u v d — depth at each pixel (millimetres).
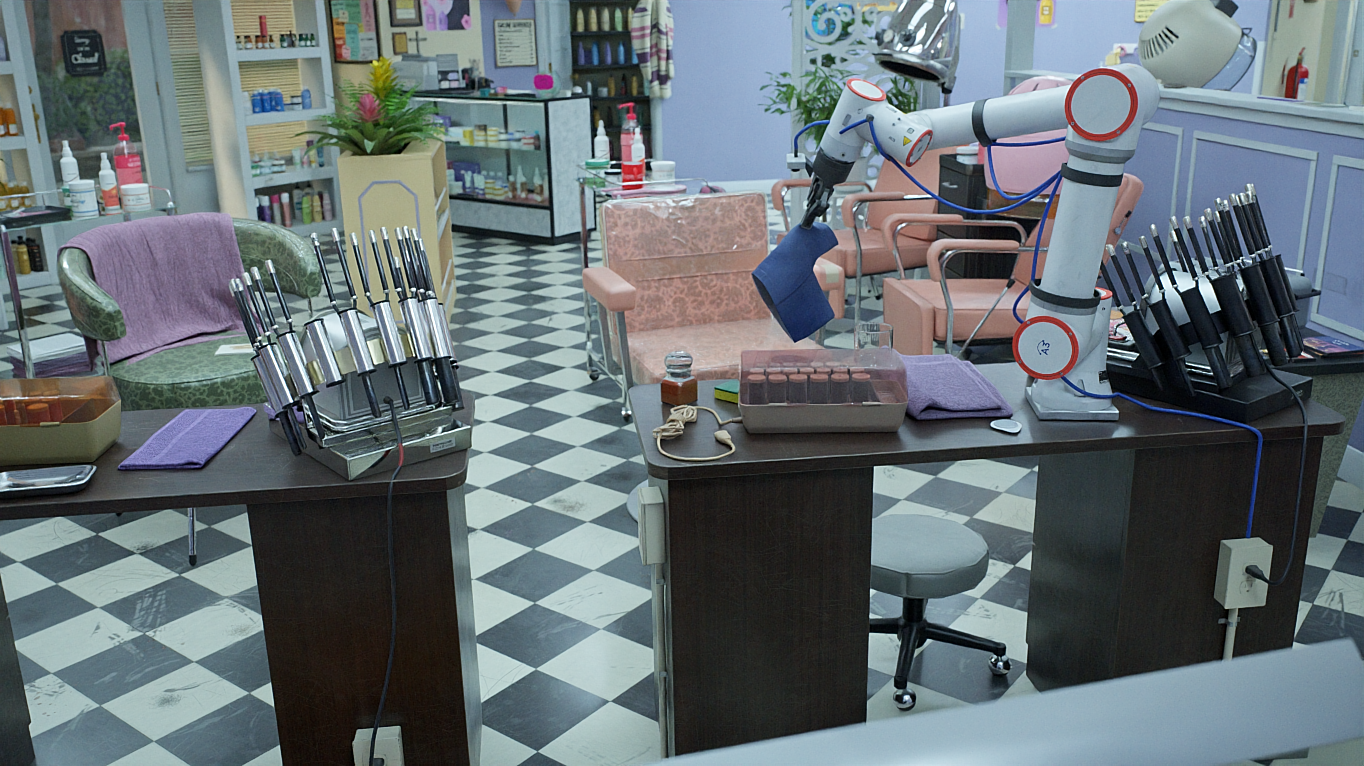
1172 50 5172
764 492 2118
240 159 7986
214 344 3644
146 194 4281
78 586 3302
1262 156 4186
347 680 2146
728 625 2187
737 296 3803
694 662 2201
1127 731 664
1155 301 2330
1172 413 2249
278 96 8182
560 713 2654
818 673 2241
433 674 2164
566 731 2587
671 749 2315
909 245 5589
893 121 2199
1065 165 2020
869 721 2598
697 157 9800
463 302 6443
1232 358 2249
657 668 2540
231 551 3497
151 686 2798
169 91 8031
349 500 2047
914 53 5476
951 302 4302
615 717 2634
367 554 2080
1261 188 4202
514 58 9383
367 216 5474
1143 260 5050
